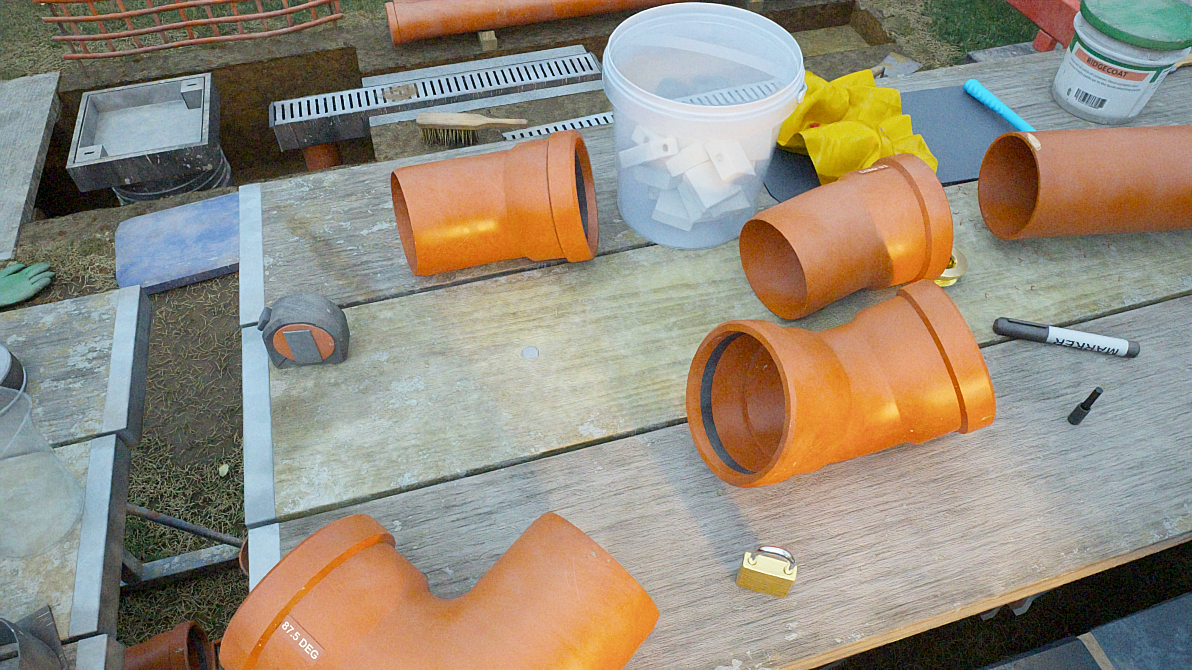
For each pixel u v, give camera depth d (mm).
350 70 2619
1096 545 634
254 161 2771
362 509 651
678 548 631
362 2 2728
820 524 645
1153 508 655
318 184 914
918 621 595
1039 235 790
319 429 700
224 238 1925
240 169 2779
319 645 464
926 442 696
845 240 717
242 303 794
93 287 1868
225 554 1408
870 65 2510
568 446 693
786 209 733
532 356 753
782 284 810
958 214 890
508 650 470
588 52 2646
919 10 2729
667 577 616
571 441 694
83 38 2355
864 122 880
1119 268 837
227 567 1419
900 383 603
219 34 2481
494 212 755
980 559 626
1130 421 711
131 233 1934
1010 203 854
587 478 671
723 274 826
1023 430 705
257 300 797
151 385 1685
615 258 840
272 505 651
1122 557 640
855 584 613
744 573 591
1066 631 1359
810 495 662
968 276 827
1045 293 813
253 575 612
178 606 1376
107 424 841
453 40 2585
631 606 496
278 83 2580
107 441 828
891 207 722
